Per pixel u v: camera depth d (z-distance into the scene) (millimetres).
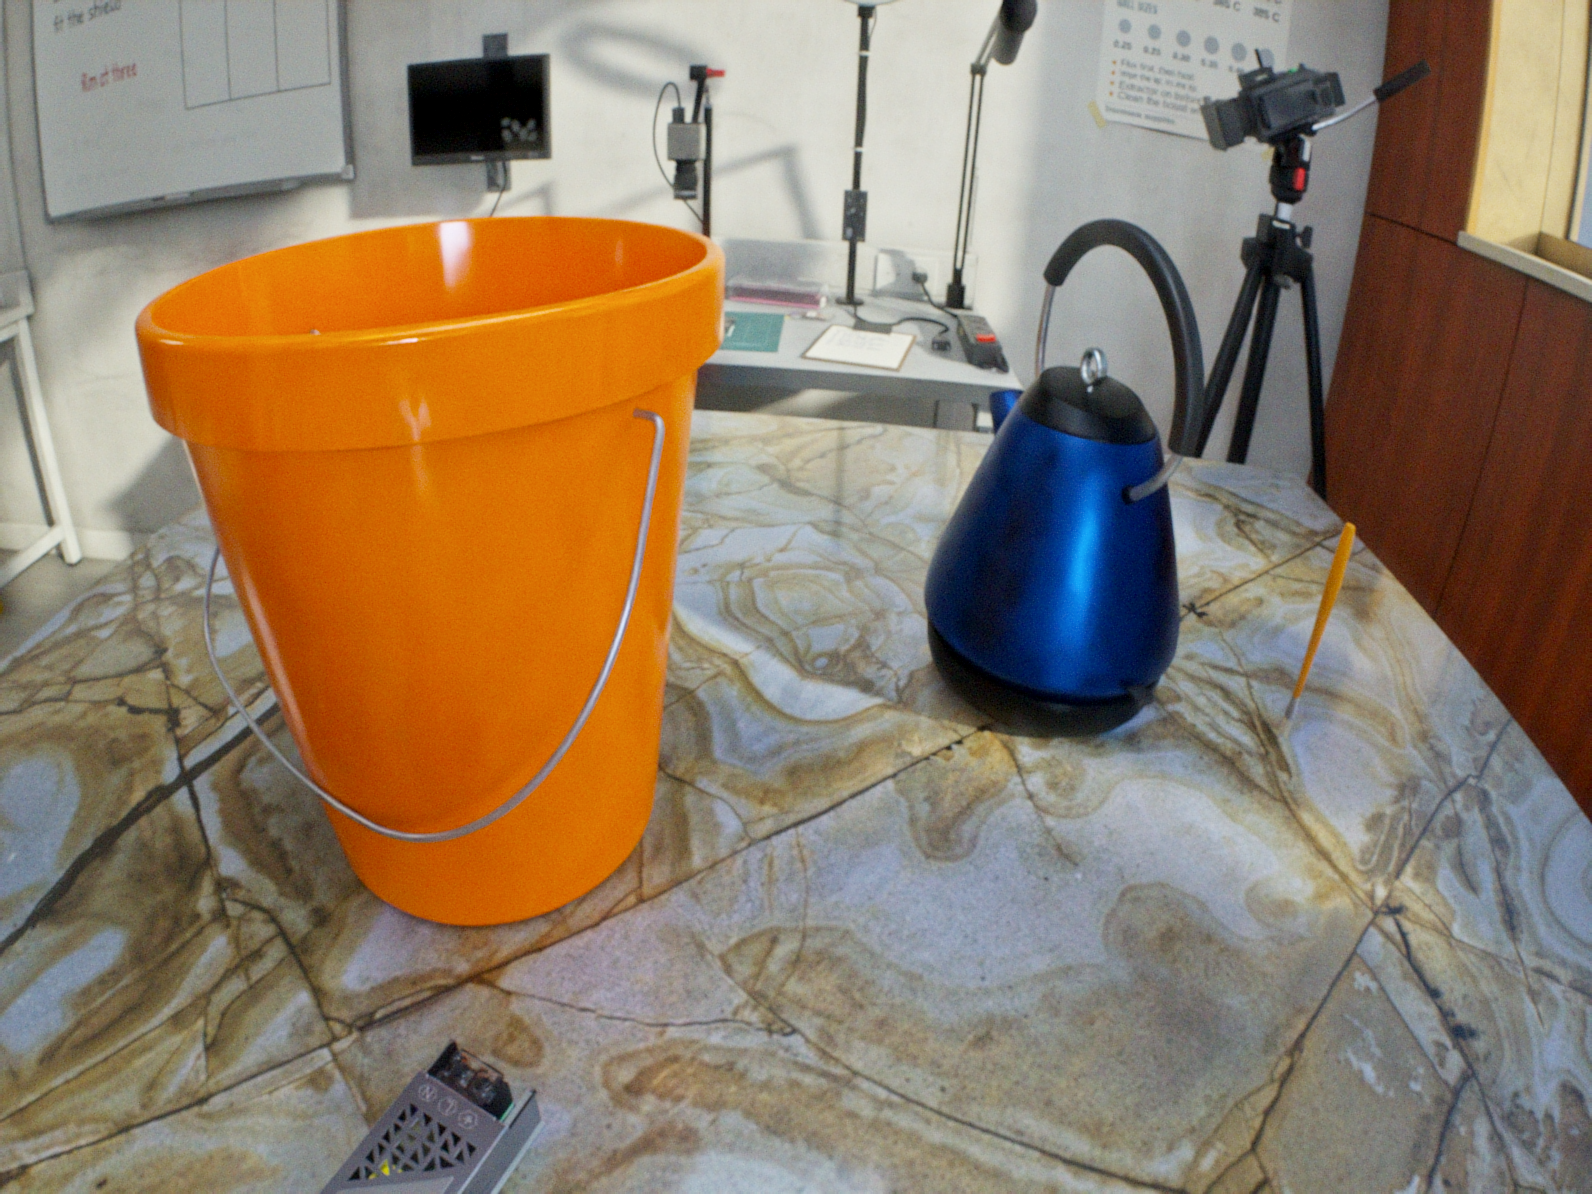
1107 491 484
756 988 389
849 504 838
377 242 441
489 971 387
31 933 356
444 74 1565
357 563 288
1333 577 494
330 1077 328
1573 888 407
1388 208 1489
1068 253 516
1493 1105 299
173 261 1895
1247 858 456
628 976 391
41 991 329
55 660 562
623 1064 351
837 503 838
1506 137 1134
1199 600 708
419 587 297
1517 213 1190
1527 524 1100
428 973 382
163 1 1576
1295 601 713
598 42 1627
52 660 562
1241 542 810
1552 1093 294
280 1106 312
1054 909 430
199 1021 339
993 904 434
